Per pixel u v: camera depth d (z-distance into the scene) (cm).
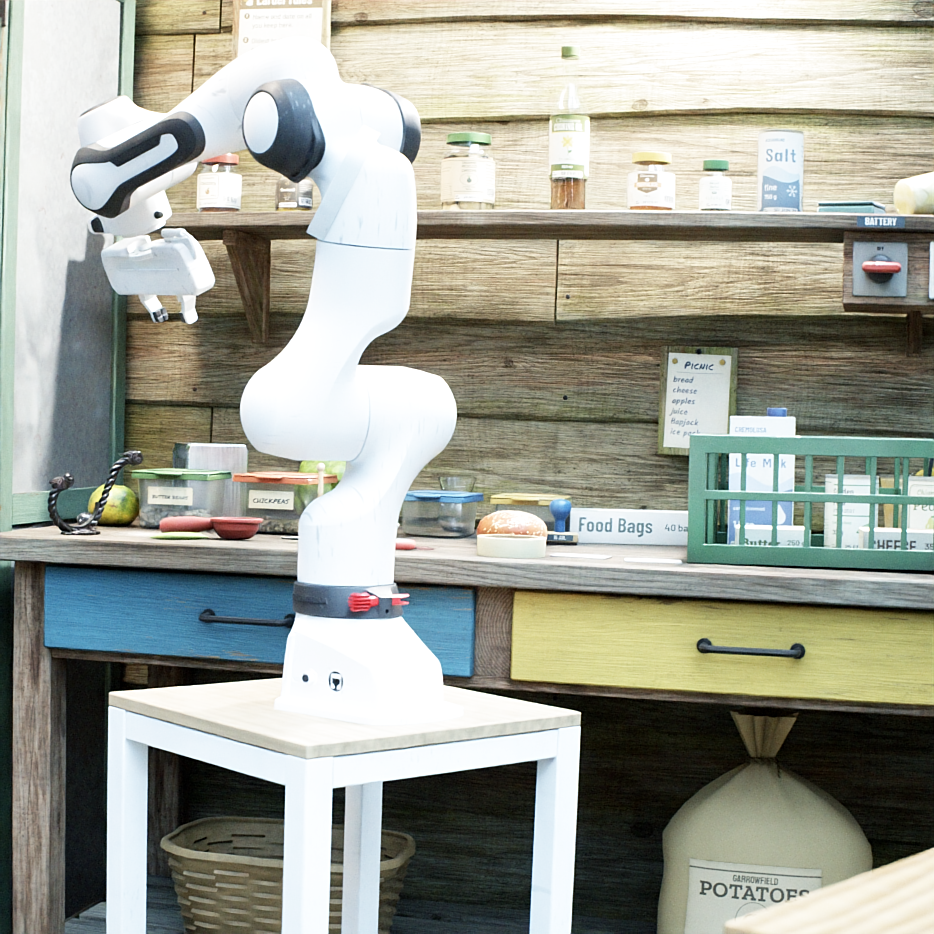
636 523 273.0
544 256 297.6
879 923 94.0
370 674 199.2
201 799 323.2
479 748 199.0
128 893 214.3
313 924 186.5
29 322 284.5
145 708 208.2
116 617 257.6
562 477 299.0
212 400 316.9
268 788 318.3
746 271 287.4
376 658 200.0
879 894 100.1
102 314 310.5
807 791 253.8
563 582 234.8
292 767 186.2
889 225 256.8
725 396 286.6
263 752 190.5
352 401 202.8
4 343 274.8
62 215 293.5
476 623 243.3
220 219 288.9
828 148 282.1
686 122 289.1
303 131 199.1
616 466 296.2
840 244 282.7
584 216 270.8
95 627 258.7
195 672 321.3
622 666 235.6
